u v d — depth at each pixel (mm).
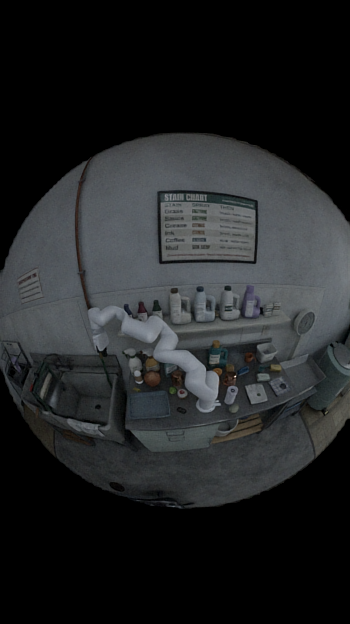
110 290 994
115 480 823
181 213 804
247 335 1340
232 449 1302
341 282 1192
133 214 770
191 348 1327
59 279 875
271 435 1358
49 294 908
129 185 655
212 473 1044
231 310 1022
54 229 672
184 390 1050
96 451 1150
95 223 747
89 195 623
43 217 566
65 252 791
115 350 1246
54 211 587
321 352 1788
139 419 879
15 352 1099
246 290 1014
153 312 998
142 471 1045
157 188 699
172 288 952
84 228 745
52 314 994
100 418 1134
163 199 742
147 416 901
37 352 1153
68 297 958
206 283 1062
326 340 1664
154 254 922
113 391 1077
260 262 1021
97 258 870
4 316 819
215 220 846
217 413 923
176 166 618
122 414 1152
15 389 991
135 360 1132
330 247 962
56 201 539
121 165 541
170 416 913
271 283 1115
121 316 824
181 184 701
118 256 891
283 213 822
